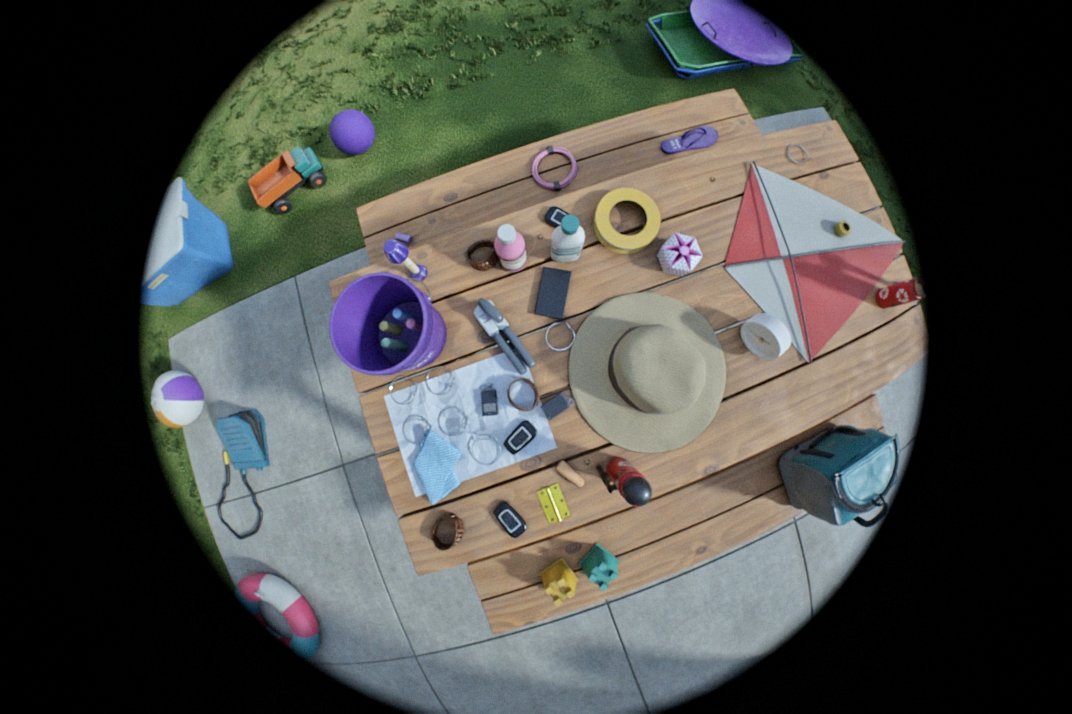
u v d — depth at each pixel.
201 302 1.606
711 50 1.645
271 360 1.552
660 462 0.737
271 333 1.568
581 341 0.760
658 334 0.657
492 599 0.988
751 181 0.809
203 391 1.545
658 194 0.813
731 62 1.546
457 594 1.397
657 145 1.154
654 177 0.819
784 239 0.759
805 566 1.360
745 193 0.805
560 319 0.784
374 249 1.138
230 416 1.445
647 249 0.796
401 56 1.751
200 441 1.513
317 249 1.614
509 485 0.741
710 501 1.004
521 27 1.729
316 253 1.611
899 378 1.440
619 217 0.808
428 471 0.733
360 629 1.383
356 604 1.399
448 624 1.380
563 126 1.652
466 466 0.748
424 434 0.733
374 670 1.352
